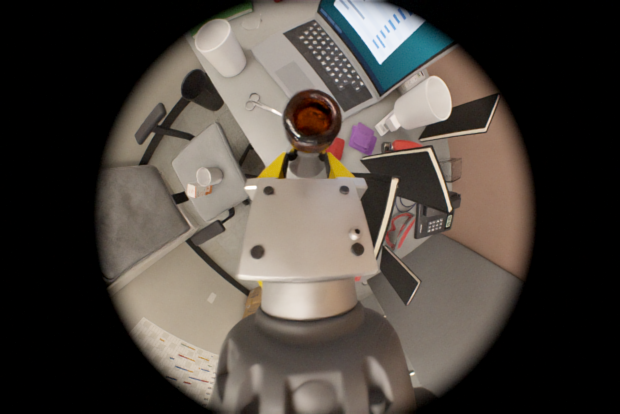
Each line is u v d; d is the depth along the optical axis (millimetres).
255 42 158
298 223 54
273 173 97
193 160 450
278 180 68
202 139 429
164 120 548
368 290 1765
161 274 617
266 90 220
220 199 552
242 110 231
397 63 139
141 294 406
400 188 256
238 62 161
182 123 662
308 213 57
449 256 443
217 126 430
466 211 358
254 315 54
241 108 229
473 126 136
